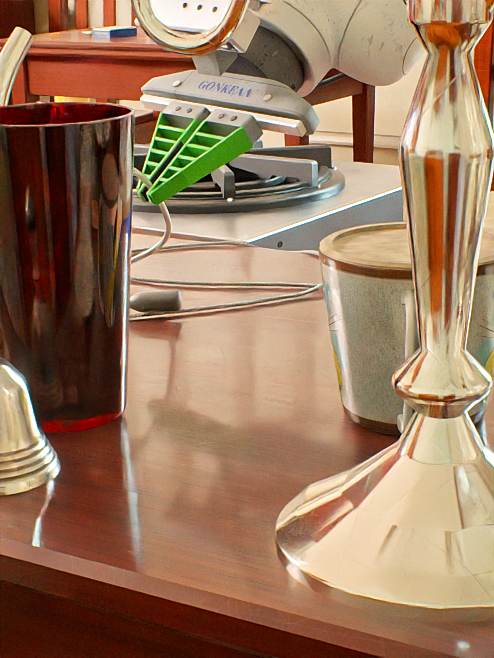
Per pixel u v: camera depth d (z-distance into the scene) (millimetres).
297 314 900
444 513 529
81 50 3239
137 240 1119
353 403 696
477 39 504
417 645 489
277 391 755
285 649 513
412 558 518
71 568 561
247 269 1019
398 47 939
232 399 744
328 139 4010
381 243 700
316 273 1003
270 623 515
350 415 704
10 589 651
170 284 982
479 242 526
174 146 925
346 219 2135
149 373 790
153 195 906
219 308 914
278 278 991
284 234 1993
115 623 621
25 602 648
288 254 1062
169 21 904
